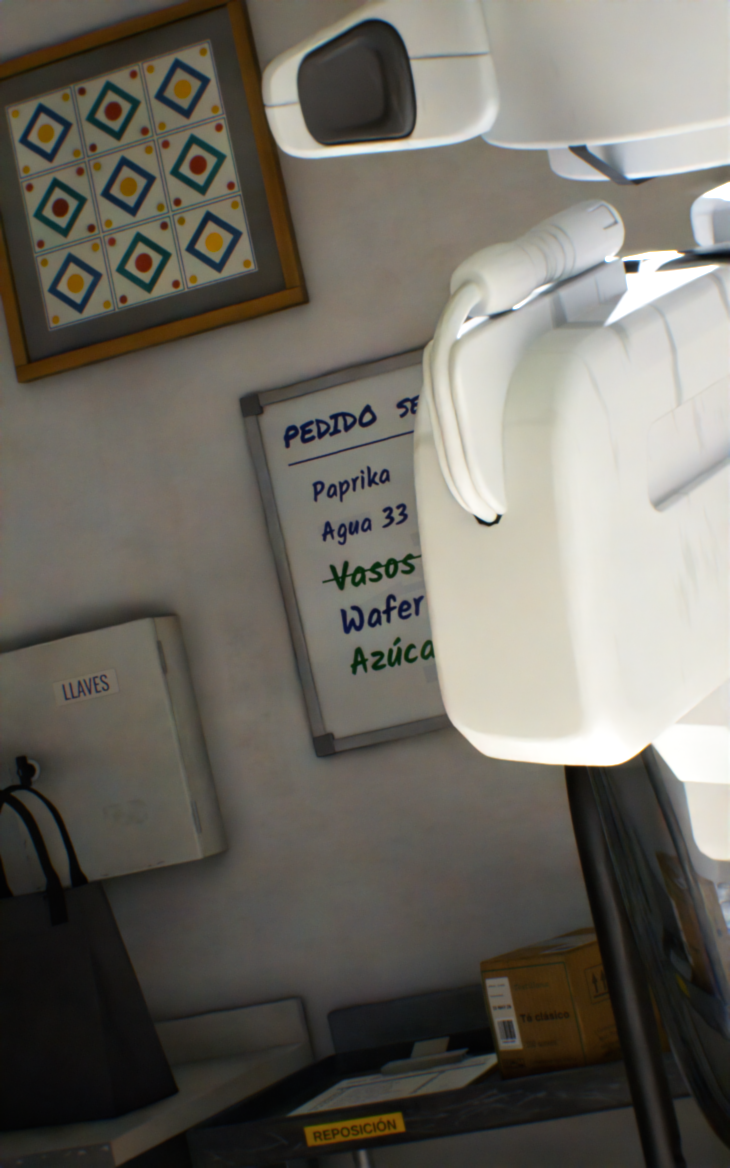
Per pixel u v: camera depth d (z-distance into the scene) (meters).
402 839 3.122
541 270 0.447
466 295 0.434
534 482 0.436
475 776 3.087
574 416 0.433
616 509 0.442
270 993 3.190
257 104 3.144
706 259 0.511
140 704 3.146
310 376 3.150
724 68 0.454
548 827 3.055
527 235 0.451
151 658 3.139
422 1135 2.568
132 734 3.151
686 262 0.513
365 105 0.507
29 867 3.208
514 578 0.442
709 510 0.468
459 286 0.439
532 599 0.441
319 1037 3.168
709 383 0.468
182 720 3.163
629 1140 3.028
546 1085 2.520
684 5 0.450
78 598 3.272
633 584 0.447
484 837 3.085
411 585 3.099
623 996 1.813
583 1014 2.532
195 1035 3.194
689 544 0.462
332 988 3.160
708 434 0.472
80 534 3.268
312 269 3.145
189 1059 3.197
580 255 0.455
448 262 3.082
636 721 0.448
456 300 0.433
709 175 2.965
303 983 3.174
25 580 3.298
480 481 0.434
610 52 0.457
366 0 3.111
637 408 0.447
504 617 0.445
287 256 3.134
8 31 3.289
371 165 3.114
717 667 0.471
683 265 0.510
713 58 0.453
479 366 0.433
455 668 0.455
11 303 3.273
